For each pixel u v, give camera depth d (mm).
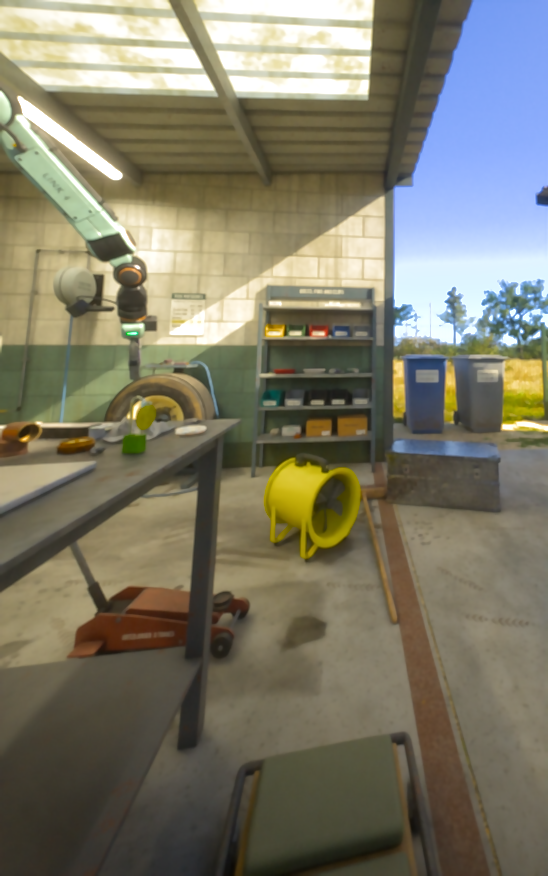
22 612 1536
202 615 1044
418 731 1045
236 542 2051
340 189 3782
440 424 4789
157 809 882
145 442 810
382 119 3001
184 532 2171
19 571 460
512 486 2902
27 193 3412
